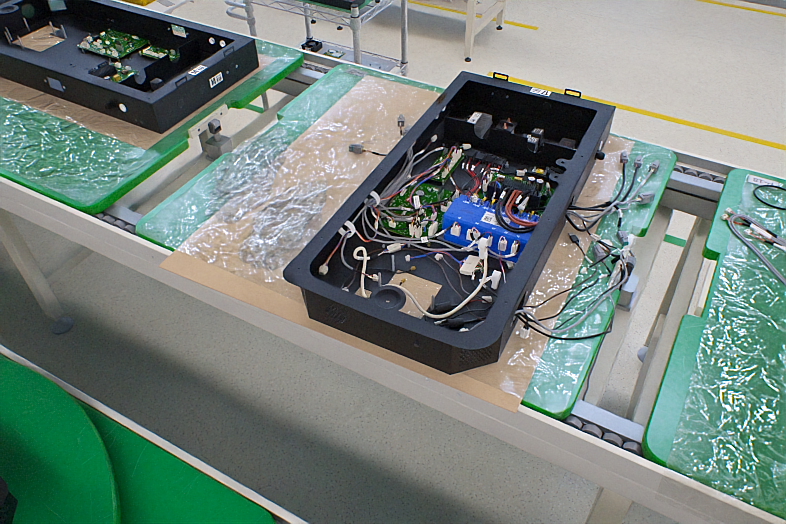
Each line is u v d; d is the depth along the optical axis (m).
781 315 1.342
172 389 2.179
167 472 1.104
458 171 1.700
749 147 3.156
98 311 2.433
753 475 1.090
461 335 1.180
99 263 2.618
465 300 1.347
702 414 1.176
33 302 2.469
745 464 1.105
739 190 1.640
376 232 1.509
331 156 1.758
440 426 2.068
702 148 3.154
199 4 4.430
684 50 3.884
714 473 1.094
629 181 1.671
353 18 2.151
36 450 1.090
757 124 3.301
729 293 1.388
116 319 2.404
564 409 1.186
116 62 2.098
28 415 1.139
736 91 3.536
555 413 1.183
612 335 1.480
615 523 1.326
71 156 1.775
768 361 1.259
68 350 2.302
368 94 1.990
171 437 2.049
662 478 1.108
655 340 2.006
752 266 1.446
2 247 2.692
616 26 4.125
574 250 1.483
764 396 1.202
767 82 3.603
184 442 2.036
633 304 1.548
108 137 1.840
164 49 2.188
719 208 1.590
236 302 1.478
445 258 1.465
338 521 1.851
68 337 2.344
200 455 2.003
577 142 1.790
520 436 1.244
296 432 2.058
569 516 1.855
